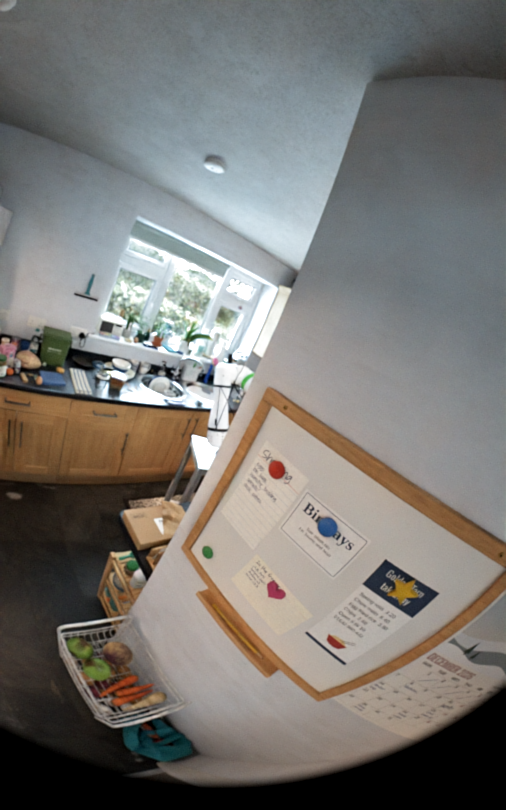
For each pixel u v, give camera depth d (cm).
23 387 133.0
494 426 19.4
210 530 46.2
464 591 13.2
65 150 144.2
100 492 187.7
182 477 250.7
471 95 20.8
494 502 16.4
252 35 37.0
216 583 41.0
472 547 15.6
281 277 306.2
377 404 31.7
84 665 33.7
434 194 28.9
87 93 75.8
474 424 21.5
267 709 18.4
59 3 23.2
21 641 46.9
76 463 172.5
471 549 15.6
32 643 49.7
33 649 46.4
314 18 26.4
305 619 26.3
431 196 29.3
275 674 23.9
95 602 95.9
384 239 34.9
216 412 159.7
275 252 261.4
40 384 142.1
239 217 197.0
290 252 236.4
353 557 26.2
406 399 28.8
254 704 20.9
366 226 37.6
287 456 38.9
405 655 12.5
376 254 35.7
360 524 27.5
